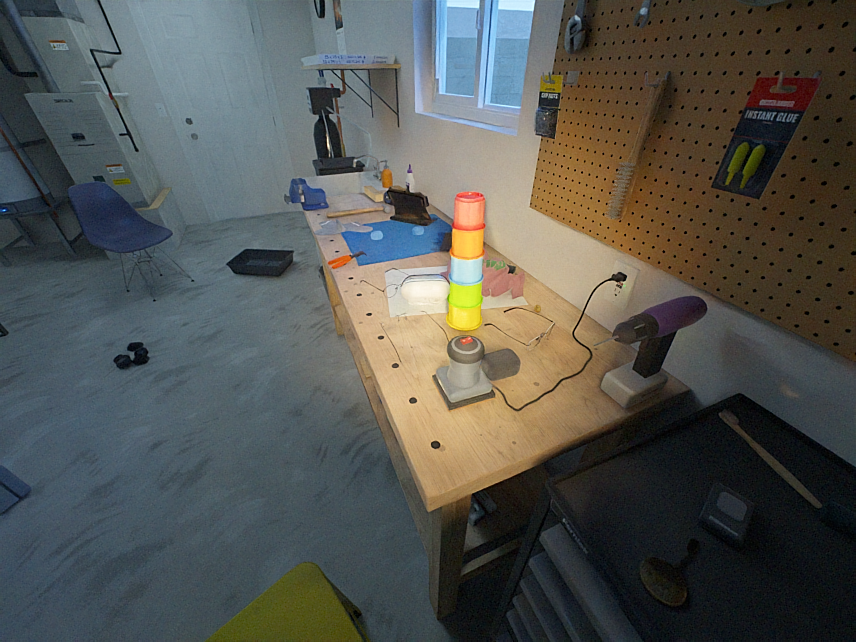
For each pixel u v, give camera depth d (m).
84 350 2.299
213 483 1.548
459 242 0.817
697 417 0.626
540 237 1.121
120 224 2.783
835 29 0.456
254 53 3.575
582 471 0.550
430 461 0.631
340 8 2.550
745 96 0.555
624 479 0.537
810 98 0.448
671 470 0.549
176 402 1.930
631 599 0.411
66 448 1.698
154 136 3.631
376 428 1.780
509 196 1.221
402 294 1.034
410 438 0.671
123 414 1.865
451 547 0.836
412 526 1.396
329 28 2.991
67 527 1.402
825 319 0.531
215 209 4.204
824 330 0.535
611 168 0.804
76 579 1.258
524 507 1.210
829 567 0.441
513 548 1.121
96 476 1.579
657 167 0.708
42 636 1.131
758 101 0.495
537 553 0.612
